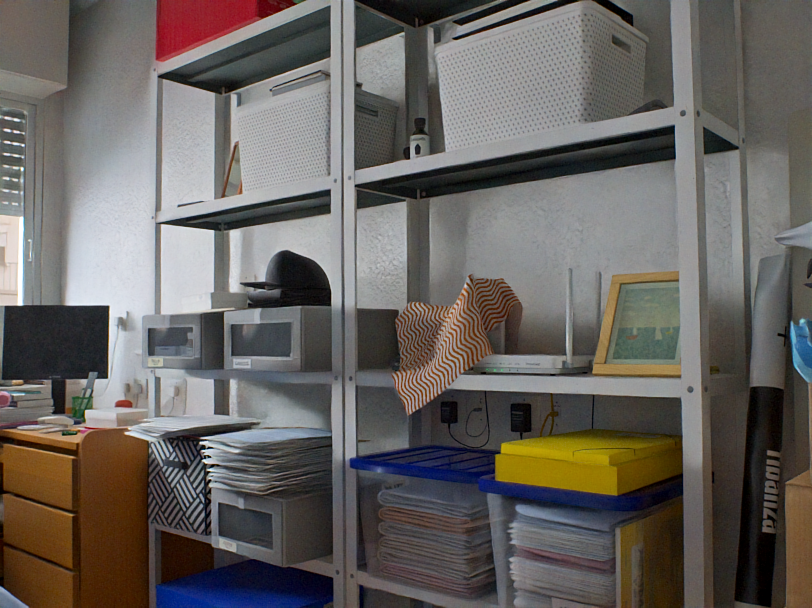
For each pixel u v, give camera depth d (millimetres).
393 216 2288
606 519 1451
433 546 1762
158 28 2509
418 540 1791
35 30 3312
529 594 1548
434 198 2191
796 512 1194
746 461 1491
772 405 1487
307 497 2002
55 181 3607
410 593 1797
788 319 1583
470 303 1772
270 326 2271
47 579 2487
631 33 1687
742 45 1655
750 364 1545
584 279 1885
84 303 3462
